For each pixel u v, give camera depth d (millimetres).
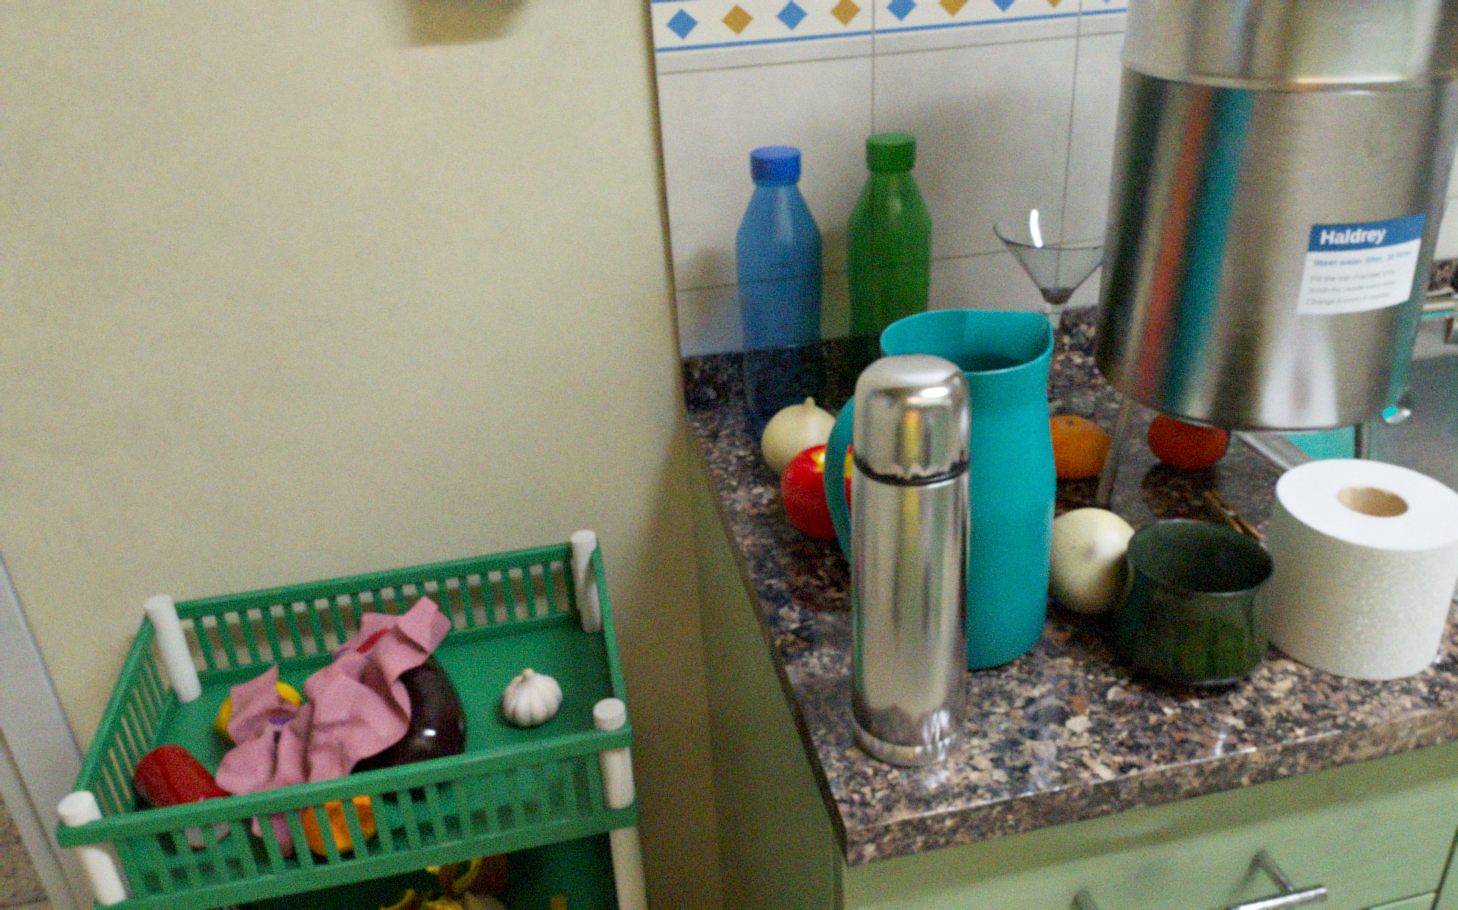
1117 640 765
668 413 1186
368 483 1150
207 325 1051
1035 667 776
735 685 1072
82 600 1140
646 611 1287
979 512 717
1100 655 785
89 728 1203
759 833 1044
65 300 1016
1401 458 1227
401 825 989
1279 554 766
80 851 878
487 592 1192
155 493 1109
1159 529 778
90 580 1133
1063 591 802
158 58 950
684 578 1278
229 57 961
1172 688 752
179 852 895
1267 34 705
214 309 1046
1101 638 801
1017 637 769
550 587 1206
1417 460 1233
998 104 1108
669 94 1038
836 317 1168
